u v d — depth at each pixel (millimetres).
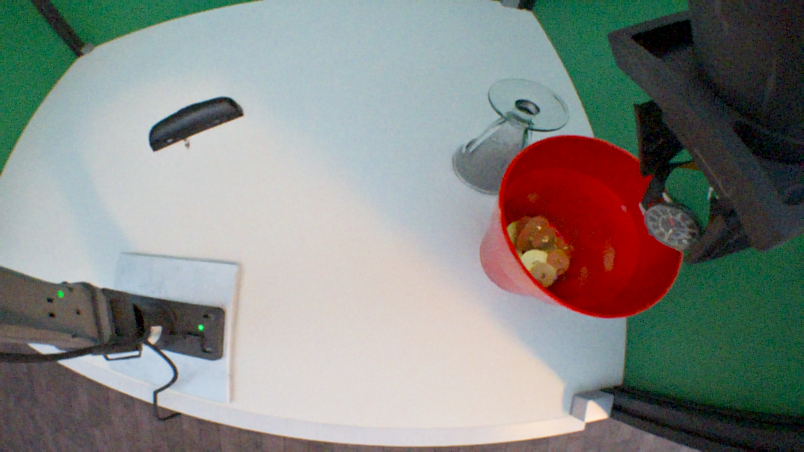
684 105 58
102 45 582
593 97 415
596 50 372
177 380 293
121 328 200
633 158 228
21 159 429
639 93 302
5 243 353
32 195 391
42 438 750
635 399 235
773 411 76
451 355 326
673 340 242
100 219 374
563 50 477
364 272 356
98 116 453
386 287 351
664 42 69
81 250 356
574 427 292
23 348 991
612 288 249
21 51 309
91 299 170
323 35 505
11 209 381
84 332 149
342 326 336
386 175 397
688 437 137
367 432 296
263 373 314
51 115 474
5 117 372
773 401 82
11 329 78
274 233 370
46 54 422
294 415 298
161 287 331
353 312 341
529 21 548
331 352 326
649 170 139
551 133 427
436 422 299
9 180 409
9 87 338
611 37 76
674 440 151
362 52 482
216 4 567
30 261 344
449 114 433
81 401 944
